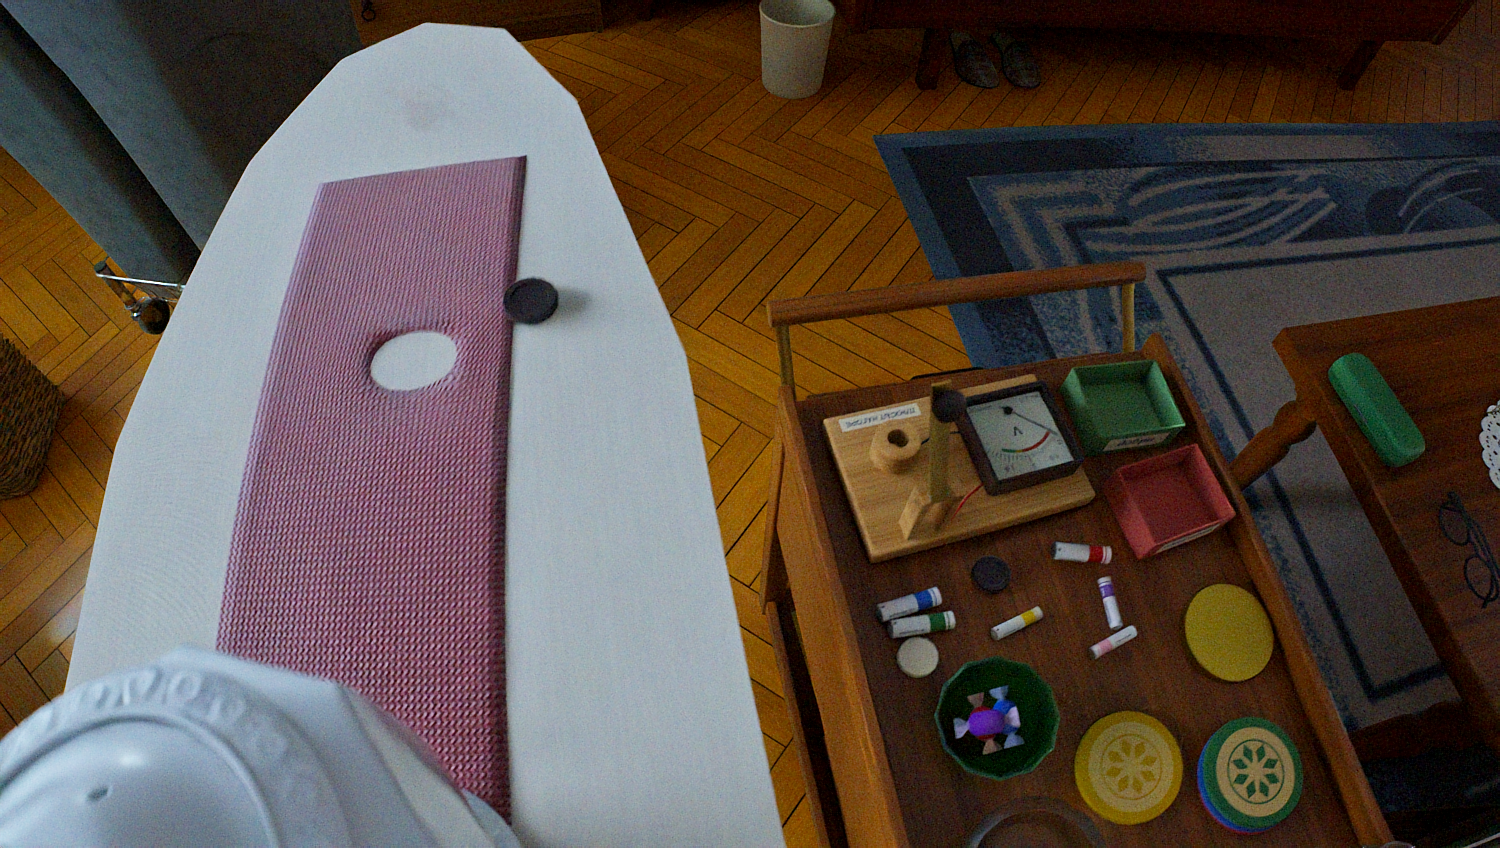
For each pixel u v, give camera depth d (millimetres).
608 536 372
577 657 340
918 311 1545
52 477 1276
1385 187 1863
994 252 1630
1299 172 1862
